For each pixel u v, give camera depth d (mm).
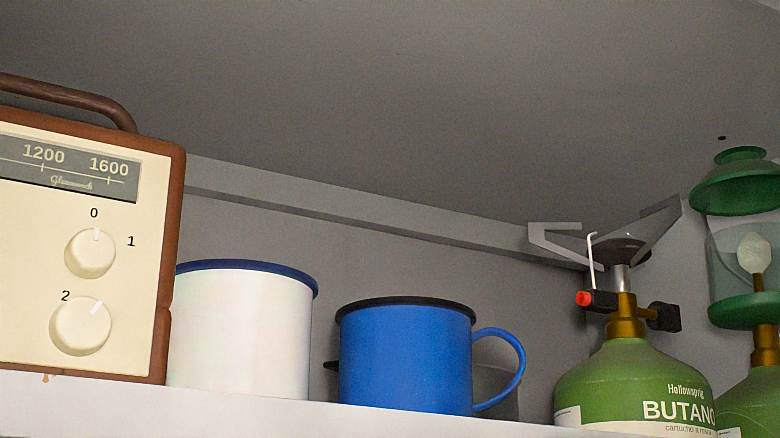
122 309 425
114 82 796
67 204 429
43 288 411
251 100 824
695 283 987
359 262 1010
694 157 925
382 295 1010
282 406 400
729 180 821
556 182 987
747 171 752
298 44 737
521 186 998
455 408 525
